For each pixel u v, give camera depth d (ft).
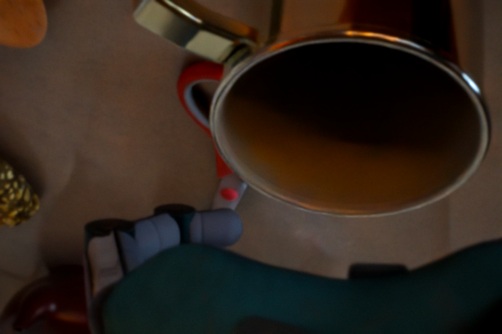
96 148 1.477
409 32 0.660
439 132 0.863
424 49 0.645
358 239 1.609
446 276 0.464
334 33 0.644
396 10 0.672
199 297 0.530
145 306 0.552
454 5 0.717
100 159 1.505
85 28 1.219
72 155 1.507
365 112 0.965
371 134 0.935
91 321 0.596
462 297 0.448
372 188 0.872
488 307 0.439
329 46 1.058
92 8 1.182
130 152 1.472
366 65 1.029
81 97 1.359
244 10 0.762
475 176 1.384
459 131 0.821
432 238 1.567
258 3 0.739
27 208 1.588
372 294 0.489
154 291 0.557
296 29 0.668
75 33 1.231
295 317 0.495
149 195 1.585
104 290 0.601
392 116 0.943
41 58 1.291
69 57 1.279
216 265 0.549
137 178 1.540
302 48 1.035
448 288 0.456
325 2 0.680
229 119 0.818
